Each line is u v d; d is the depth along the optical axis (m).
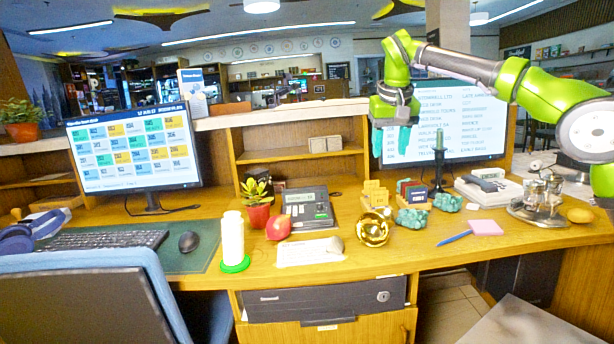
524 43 6.802
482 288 1.087
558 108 0.287
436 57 0.406
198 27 5.827
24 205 1.301
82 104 7.134
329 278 0.638
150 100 7.433
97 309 0.528
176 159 1.017
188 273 0.664
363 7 5.571
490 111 0.986
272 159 1.126
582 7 5.309
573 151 0.284
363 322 0.704
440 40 3.112
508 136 1.099
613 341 0.770
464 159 1.038
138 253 0.515
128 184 1.041
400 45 0.447
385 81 0.506
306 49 7.816
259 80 8.021
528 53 6.729
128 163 1.017
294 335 0.713
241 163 1.128
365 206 0.894
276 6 3.845
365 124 1.088
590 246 0.802
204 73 7.242
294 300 0.678
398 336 0.724
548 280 0.906
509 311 0.627
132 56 7.643
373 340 0.725
